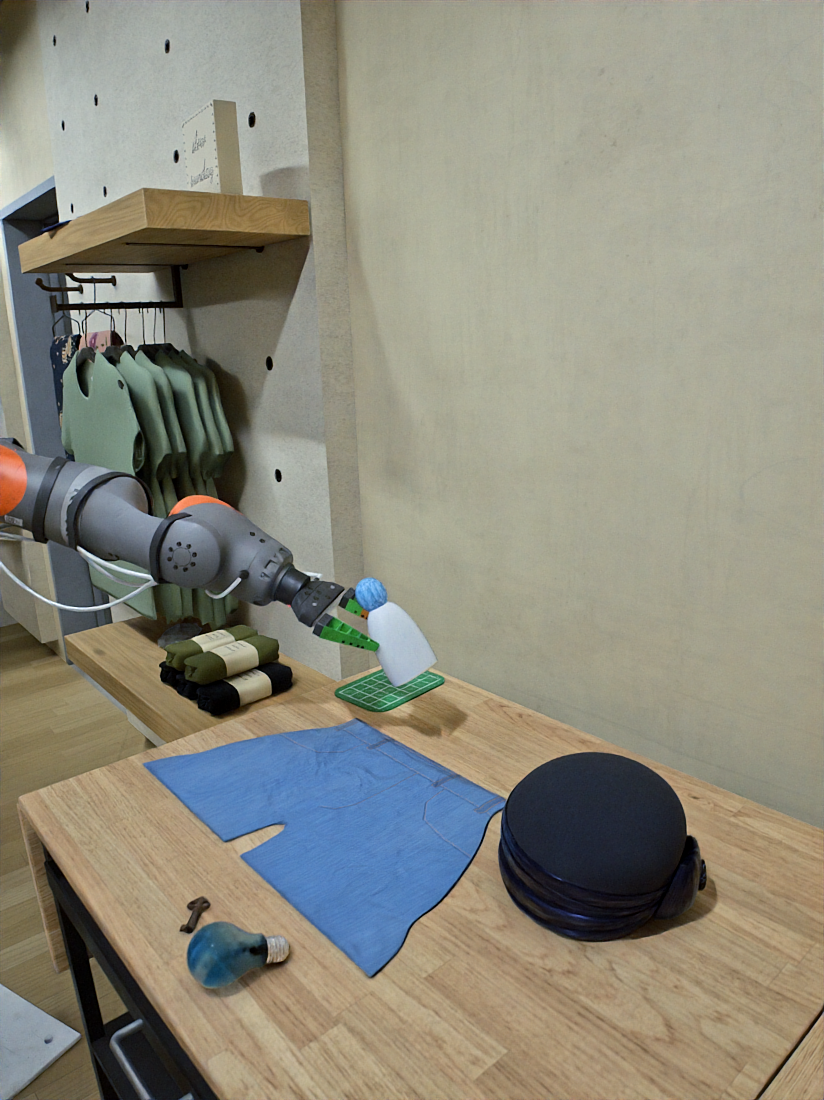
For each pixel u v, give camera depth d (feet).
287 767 3.698
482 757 3.762
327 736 3.978
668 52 3.219
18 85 9.313
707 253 3.287
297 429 5.503
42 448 11.697
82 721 10.608
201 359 6.395
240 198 4.538
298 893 2.824
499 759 3.738
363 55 4.619
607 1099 2.001
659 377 3.586
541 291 3.993
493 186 4.085
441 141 4.293
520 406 4.258
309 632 5.940
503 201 4.056
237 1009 2.337
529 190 3.917
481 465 4.574
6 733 10.307
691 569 3.661
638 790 2.635
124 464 5.722
